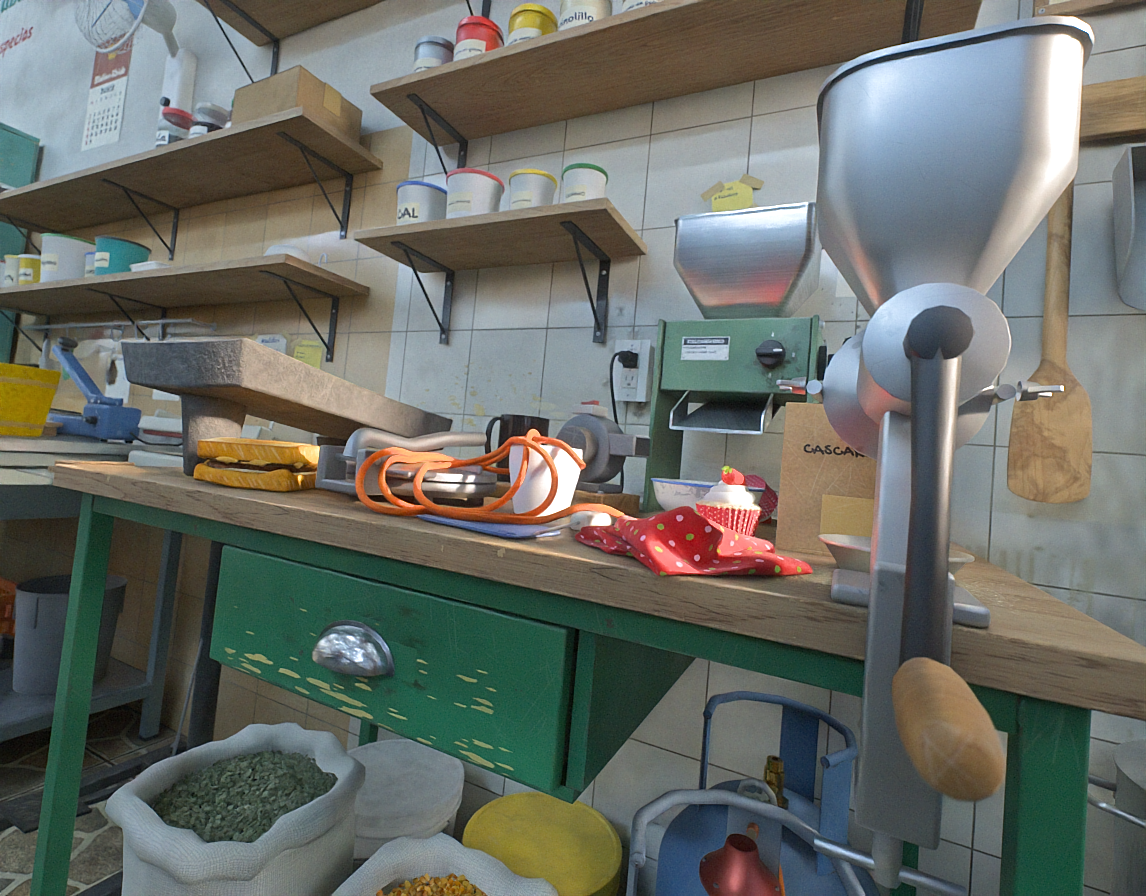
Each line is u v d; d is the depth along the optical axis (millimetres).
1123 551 788
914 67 314
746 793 766
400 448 654
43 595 1477
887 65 320
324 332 1543
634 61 1037
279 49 1738
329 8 1586
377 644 523
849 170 328
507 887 758
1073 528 813
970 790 172
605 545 482
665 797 589
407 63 1488
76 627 763
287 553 592
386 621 527
